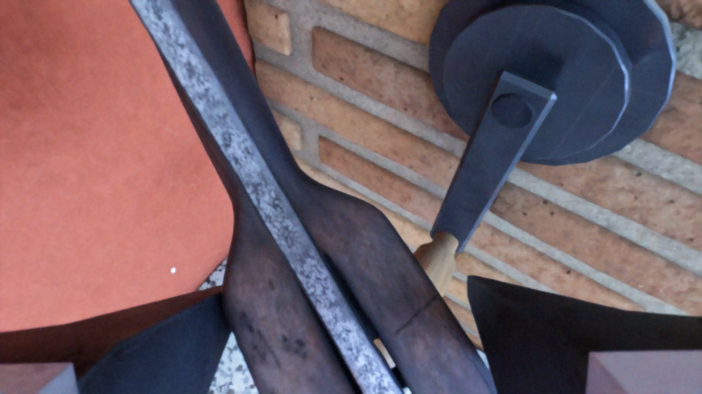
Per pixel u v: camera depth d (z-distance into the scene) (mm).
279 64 259
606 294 240
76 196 206
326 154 299
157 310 79
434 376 92
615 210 192
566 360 53
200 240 325
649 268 205
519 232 248
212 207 317
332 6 197
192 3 94
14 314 208
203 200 302
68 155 191
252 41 258
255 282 95
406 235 319
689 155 154
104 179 216
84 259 231
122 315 76
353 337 83
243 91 97
